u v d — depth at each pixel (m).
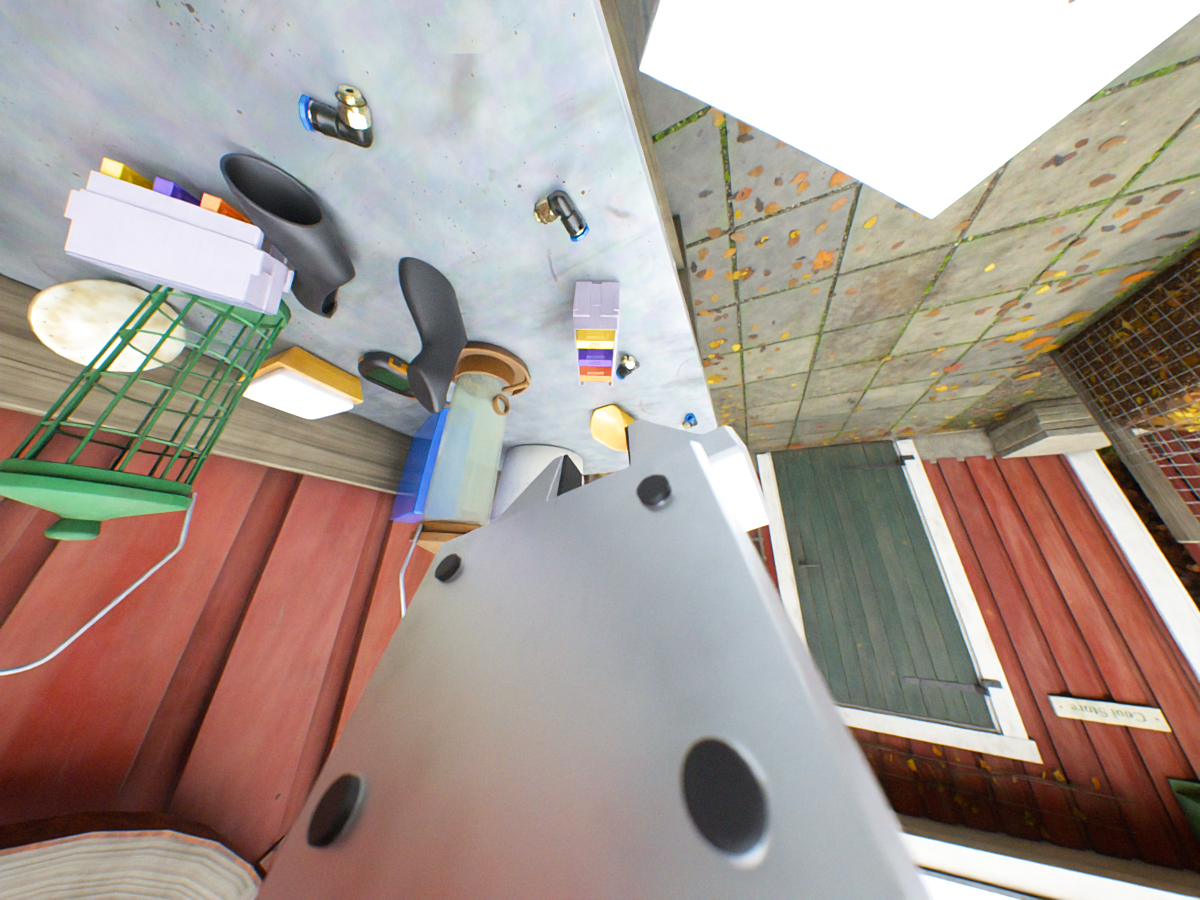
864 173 0.306
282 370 0.332
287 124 0.161
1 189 0.194
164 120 0.160
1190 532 1.052
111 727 0.292
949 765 1.755
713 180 0.871
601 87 0.145
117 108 0.155
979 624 1.901
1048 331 1.314
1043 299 1.161
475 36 0.131
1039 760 1.605
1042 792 1.573
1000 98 0.247
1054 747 1.612
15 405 0.261
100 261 0.168
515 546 0.060
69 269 0.257
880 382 1.767
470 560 0.064
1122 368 1.178
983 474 2.172
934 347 1.460
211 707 0.351
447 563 0.065
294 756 0.408
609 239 0.219
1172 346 1.027
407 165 0.179
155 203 0.174
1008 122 0.260
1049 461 2.037
